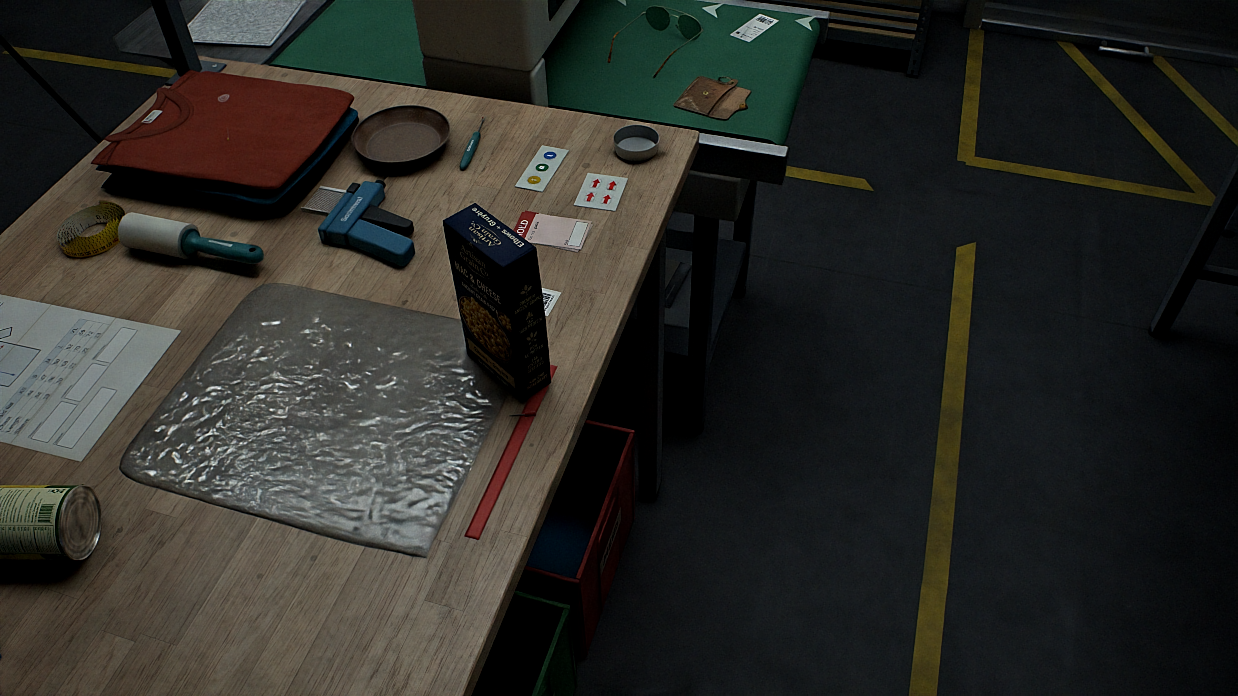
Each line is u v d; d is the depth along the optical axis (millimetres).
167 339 1206
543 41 1587
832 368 2352
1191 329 2416
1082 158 2911
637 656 1858
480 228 1013
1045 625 1880
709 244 1805
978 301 2499
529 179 1411
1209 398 2262
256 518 1023
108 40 3526
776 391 2306
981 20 3428
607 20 1927
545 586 1684
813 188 2830
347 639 927
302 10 2000
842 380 2325
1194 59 3275
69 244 1318
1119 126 3023
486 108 1543
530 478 1053
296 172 1383
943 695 1790
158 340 1205
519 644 1763
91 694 891
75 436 1103
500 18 1513
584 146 1467
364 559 988
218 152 1390
